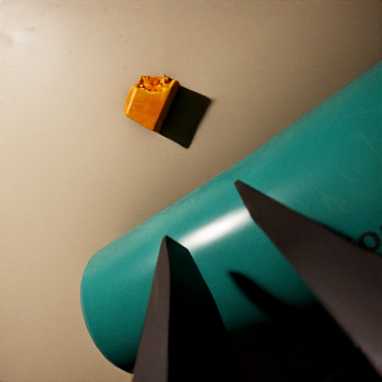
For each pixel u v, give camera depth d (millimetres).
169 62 158
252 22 150
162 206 167
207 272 102
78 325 184
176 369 60
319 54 147
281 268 94
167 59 158
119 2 158
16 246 183
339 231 87
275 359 169
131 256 119
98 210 173
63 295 183
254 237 97
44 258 182
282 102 152
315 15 145
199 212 111
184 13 154
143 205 169
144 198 168
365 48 144
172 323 66
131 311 113
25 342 191
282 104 152
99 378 186
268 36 149
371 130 87
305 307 98
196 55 155
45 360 191
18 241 183
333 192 88
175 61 157
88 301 122
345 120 93
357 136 88
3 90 173
